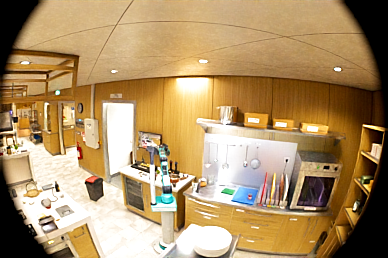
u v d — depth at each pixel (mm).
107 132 4142
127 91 3476
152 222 2813
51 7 432
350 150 1766
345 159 1812
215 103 2688
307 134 1813
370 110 1540
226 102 2611
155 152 1969
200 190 2433
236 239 806
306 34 718
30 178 3024
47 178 3525
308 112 2079
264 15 643
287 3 489
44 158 4835
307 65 1326
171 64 1970
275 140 2331
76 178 4015
